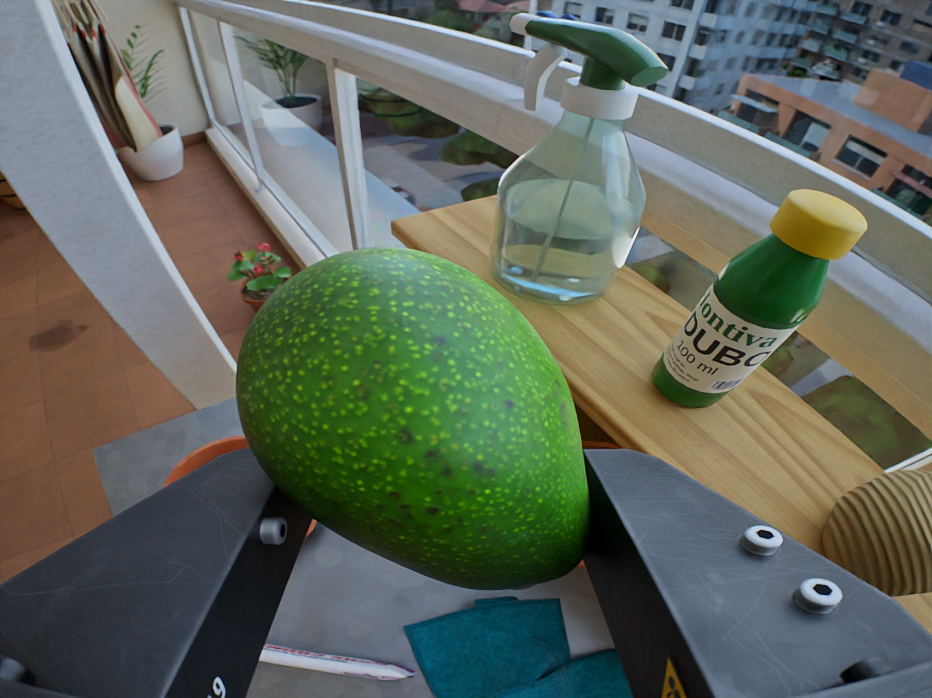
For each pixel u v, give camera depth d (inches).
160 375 57.63
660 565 2.55
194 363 22.14
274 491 3.30
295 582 13.75
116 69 22.53
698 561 2.57
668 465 3.78
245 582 2.61
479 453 2.66
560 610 13.22
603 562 3.29
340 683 11.60
